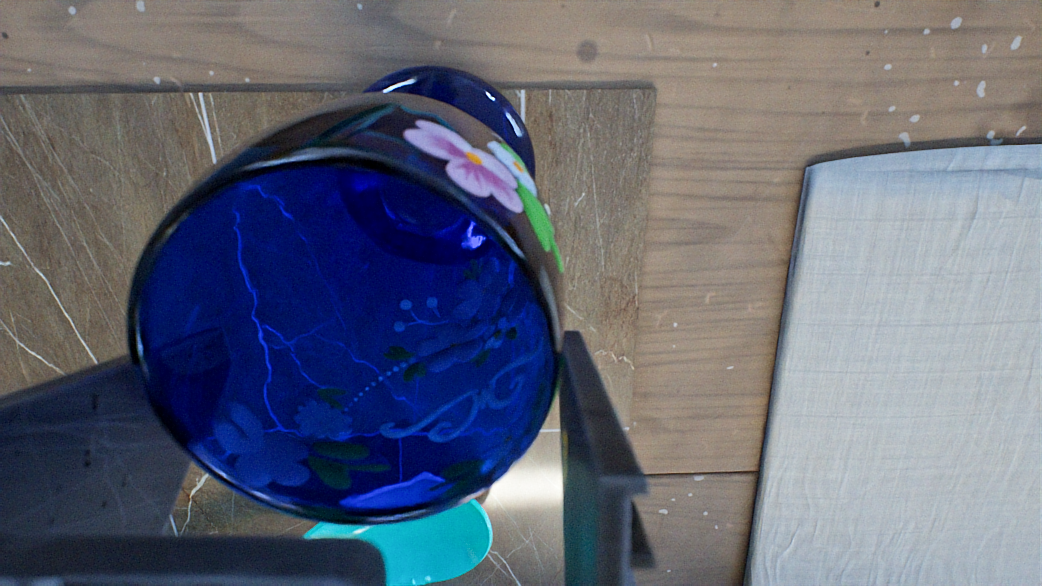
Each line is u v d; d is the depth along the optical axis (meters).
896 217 0.246
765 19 0.217
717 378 0.280
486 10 0.213
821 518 0.312
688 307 0.264
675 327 0.268
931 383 0.279
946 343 0.271
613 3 0.214
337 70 0.220
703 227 0.249
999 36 0.222
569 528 0.090
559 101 0.224
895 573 0.329
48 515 0.081
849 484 0.303
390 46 0.217
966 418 0.288
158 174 0.230
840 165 0.237
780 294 0.263
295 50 0.216
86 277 0.246
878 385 0.279
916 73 0.227
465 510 0.287
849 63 0.224
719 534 0.320
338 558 0.051
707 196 0.244
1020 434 0.293
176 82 0.220
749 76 0.225
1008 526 0.318
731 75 0.225
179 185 0.232
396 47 0.217
